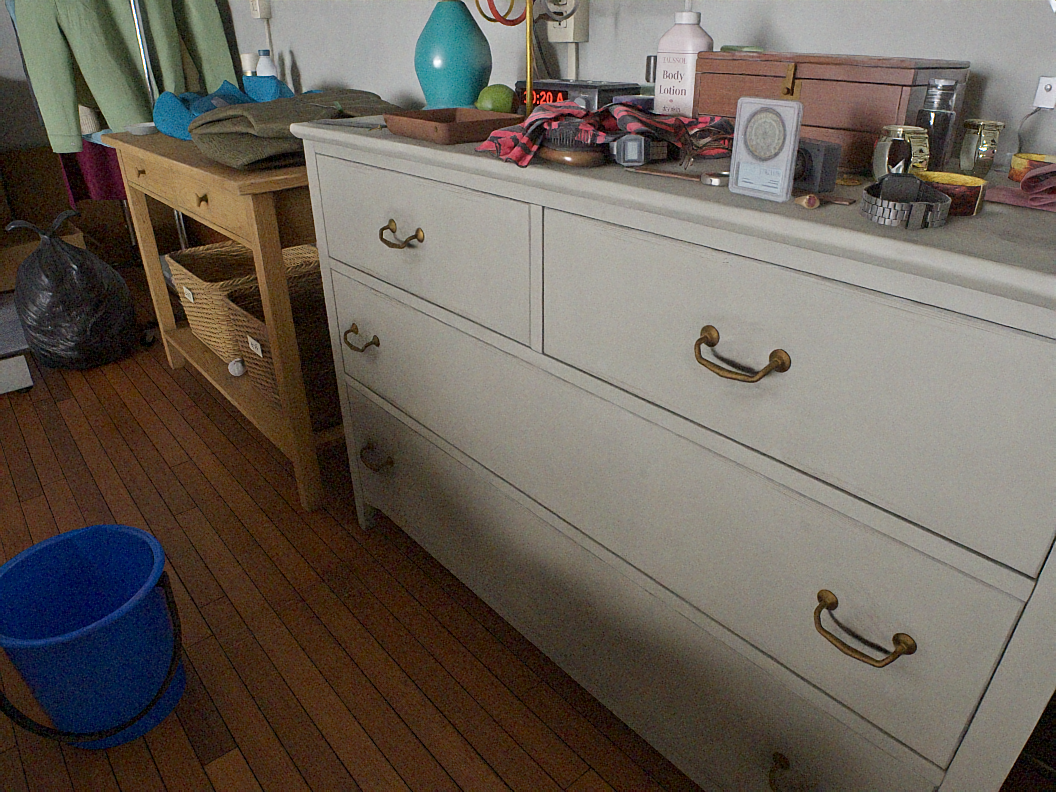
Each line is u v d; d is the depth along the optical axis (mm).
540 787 1022
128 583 1187
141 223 2093
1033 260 455
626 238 708
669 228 662
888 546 591
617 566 892
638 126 768
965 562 541
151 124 1992
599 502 880
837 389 583
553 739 1095
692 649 832
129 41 2215
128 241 3357
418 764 1055
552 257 802
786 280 587
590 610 973
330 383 1635
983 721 568
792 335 599
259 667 1219
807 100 743
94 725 1034
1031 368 464
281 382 1472
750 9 1026
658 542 818
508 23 1015
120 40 2204
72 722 1024
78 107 2225
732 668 789
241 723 1115
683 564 797
